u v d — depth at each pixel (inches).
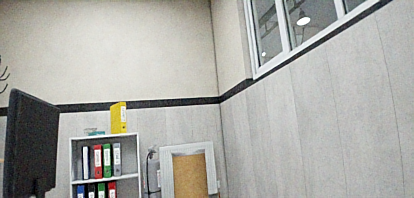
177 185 93.43
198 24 137.85
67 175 100.69
